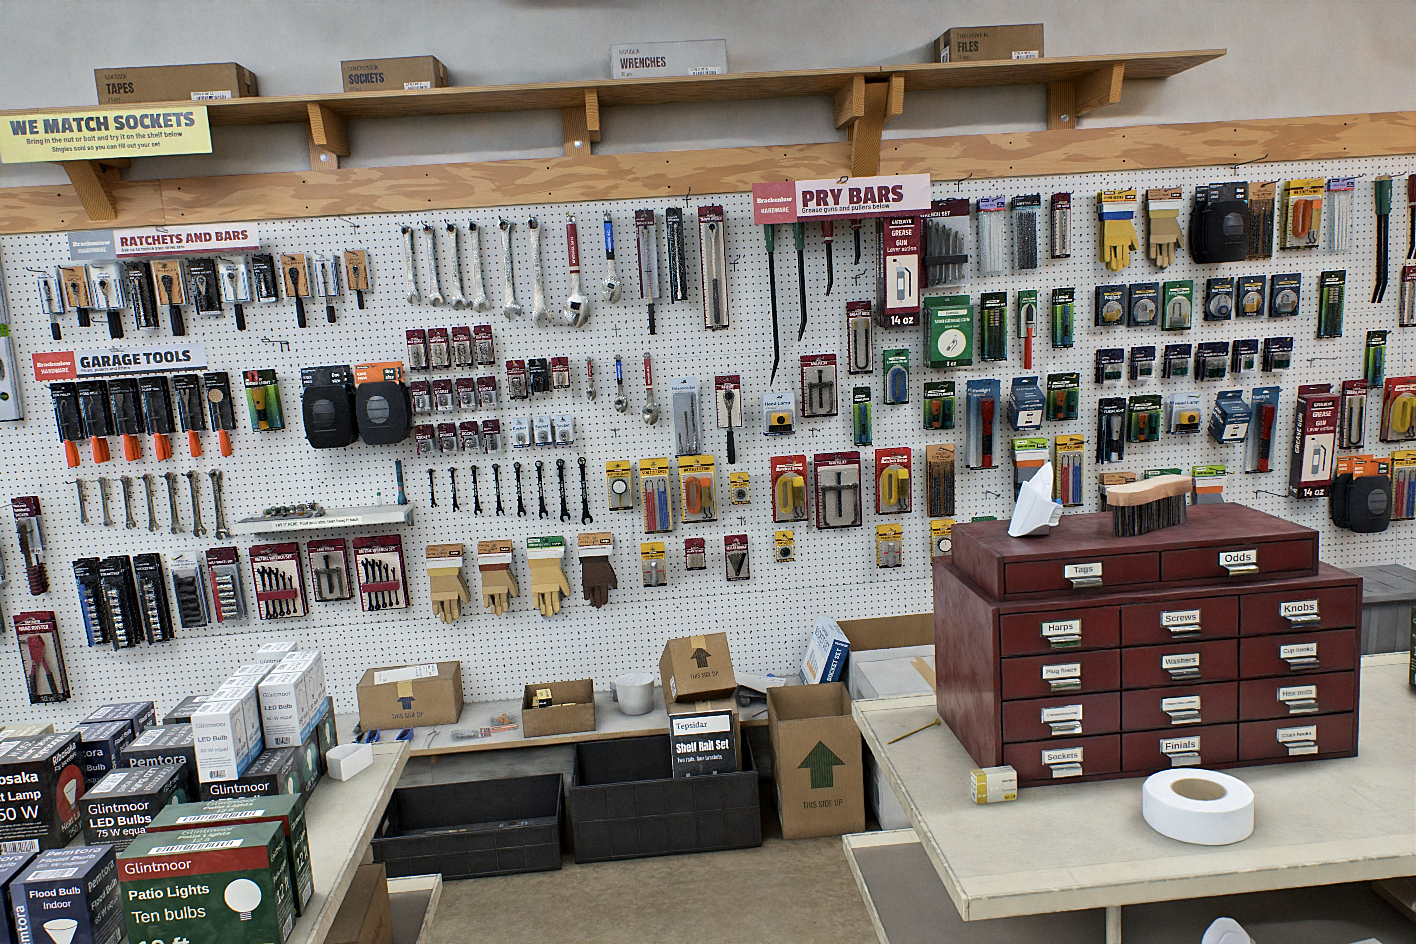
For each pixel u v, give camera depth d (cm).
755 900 325.6
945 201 393.5
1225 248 400.4
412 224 395.0
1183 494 206.5
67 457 391.3
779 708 384.5
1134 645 192.4
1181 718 192.3
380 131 394.2
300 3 385.9
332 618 413.9
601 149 400.9
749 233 404.5
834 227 406.5
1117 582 193.2
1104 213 405.5
